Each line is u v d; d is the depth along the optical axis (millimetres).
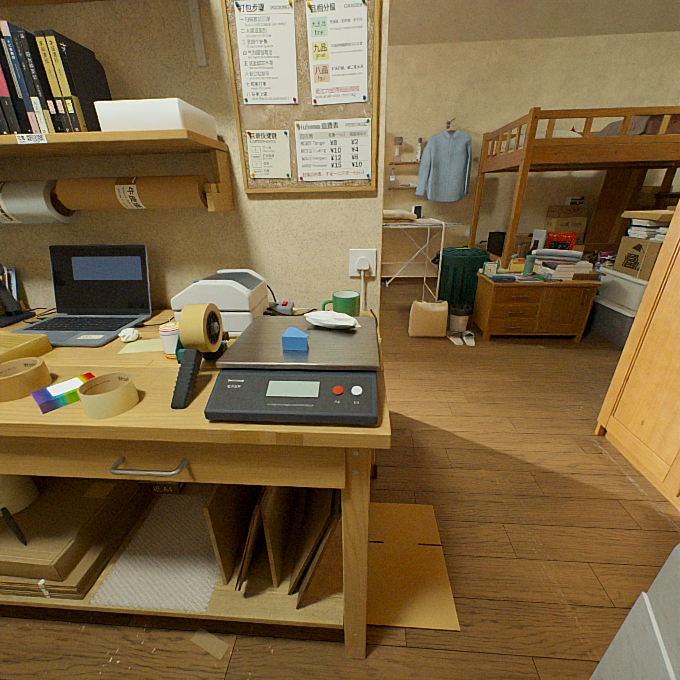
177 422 544
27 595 857
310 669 836
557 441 1586
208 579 890
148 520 1058
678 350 1194
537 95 3650
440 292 3274
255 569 912
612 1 2807
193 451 576
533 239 3826
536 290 2487
